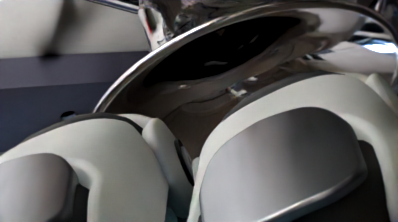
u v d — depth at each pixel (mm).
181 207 67
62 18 507
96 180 52
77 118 69
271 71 316
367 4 335
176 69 315
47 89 518
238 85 321
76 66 529
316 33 289
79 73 527
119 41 540
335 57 298
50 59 527
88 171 54
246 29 323
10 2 484
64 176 52
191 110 316
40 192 50
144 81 275
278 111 54
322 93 55
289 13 258
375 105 54
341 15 264
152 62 250
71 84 521
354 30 277
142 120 73
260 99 60
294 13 259
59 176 52
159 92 303
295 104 54
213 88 320
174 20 288
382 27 271
